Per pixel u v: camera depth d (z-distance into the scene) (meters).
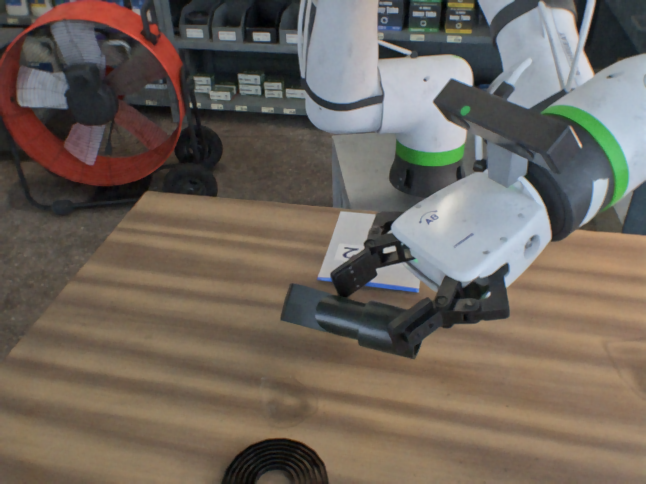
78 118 2.253
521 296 0.706
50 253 2.251
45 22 2.074
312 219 0.846
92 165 2.399
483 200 0.515
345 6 0.917
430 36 2.675
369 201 1.211
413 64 1.117
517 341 0.647
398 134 1.205
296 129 3.079
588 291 0.711
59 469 0.531
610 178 0.511
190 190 2.381
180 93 2.301
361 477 0.519
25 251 2.264
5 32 2.813
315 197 2.539
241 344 0.651
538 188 0.514
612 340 0.646
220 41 2.892
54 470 0.531
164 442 0.552
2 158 2.880
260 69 3.393
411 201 1.208
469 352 0.635
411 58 1.134
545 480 0.514
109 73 2.289
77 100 2.214
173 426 0.566
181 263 0.770
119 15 2.205
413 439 0.550
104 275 0.753
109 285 0.737
